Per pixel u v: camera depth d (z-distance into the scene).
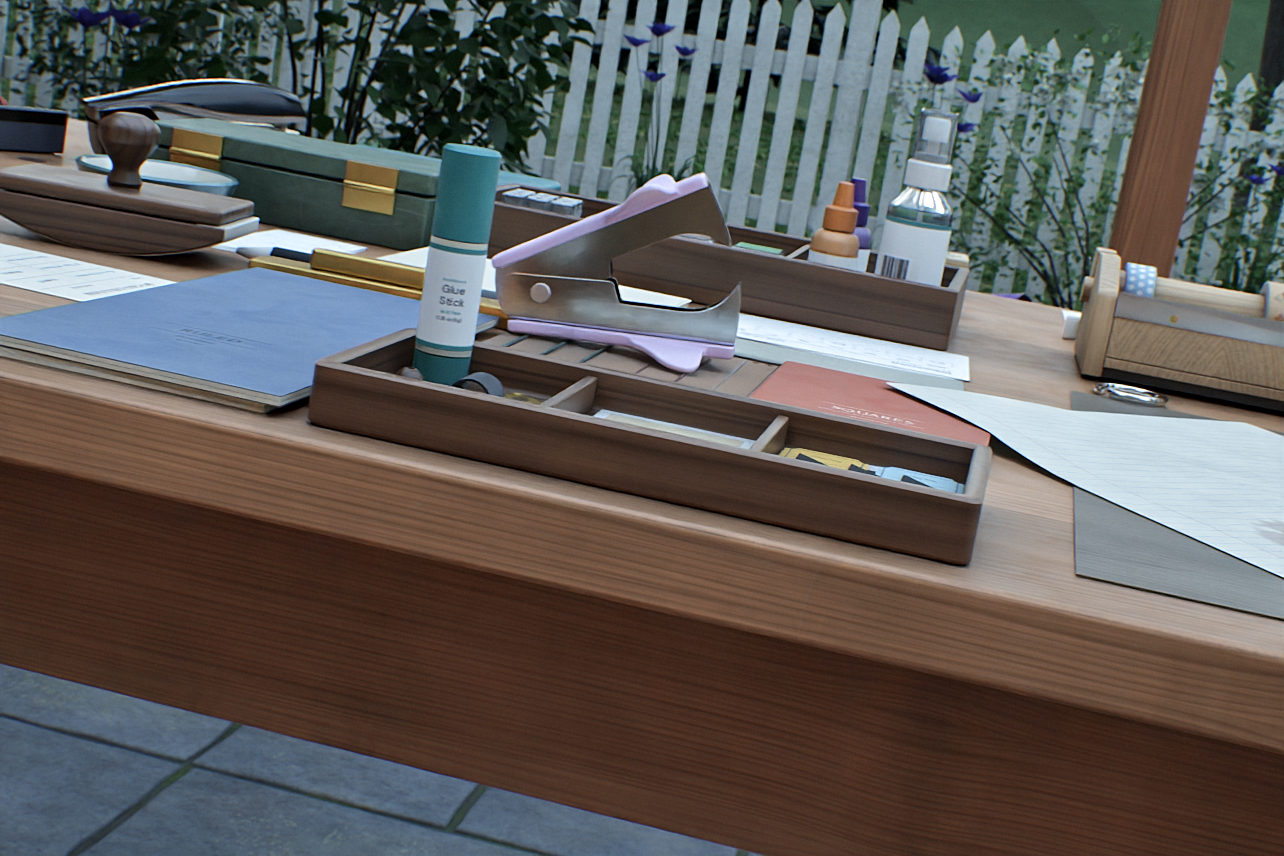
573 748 0.621
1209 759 0.576
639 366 0.761
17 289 0.713
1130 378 0.939
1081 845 0.589
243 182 0.997
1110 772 0.583
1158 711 0.519
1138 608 0.531
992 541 0.580
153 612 0.647
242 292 0.745
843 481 0.546
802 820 0.608
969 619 0.526
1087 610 0.521
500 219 0.990
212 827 1.966
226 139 0.995
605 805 0.622
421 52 3.285
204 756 2.135
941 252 0.969
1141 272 0.971
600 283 0.776
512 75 3.423
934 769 0.596
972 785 0.594
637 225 0.771
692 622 0.605
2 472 0.650
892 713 0.596
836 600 0.534
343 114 3.165
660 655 0.609
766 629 0.540
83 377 0.592
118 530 0.644
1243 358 0.926
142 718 2.209
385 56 3.285
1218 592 0.561
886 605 0.531
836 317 0.960
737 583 0.539
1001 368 0.934
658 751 0.615
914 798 0.599
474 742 0.628
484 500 0.552
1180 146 2.647
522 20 3.535
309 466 0.562
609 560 0.546
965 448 0.619
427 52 3.265
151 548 0.643
